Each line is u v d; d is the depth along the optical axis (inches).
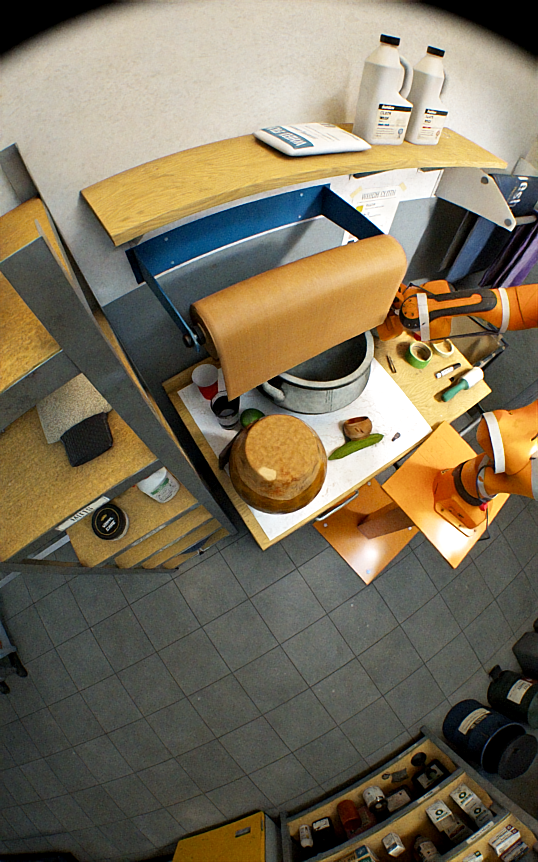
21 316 9.86
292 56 11.32
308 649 64.66
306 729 59.66
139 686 61.64
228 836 45.40
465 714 54.64
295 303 21.09
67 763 54.58
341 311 24.54
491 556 69.64
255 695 61.84
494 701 57.12
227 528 58.41
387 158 16.19
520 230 29.73
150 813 51.98
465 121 20.20
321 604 67.22
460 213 37.32
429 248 43.32
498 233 35.02
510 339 55.57
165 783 54.91
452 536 35.71
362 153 16.22
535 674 55.83
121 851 47.11
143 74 9.60
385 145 17.04
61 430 19.97
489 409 72.04
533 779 34.93
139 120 12.58
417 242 40.47
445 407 41.26
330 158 15.68
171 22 6.74
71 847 45.66
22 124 8.70
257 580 68.49
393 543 70.17
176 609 66.57
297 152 14.79
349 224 26.07
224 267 29.37
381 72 10.83
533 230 27.89
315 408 32.60
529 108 17.91
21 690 59.24
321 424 40.22
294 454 26.64
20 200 12.55
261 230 27.01
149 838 49.38
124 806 52.10
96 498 20.15
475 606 66.55
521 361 55.97
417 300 28.35
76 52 6.32
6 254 11.15
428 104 13.65
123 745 57.30
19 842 43.30
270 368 26.74
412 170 26.36
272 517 37.22
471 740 47.25
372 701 61.27
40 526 19.45
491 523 71.79
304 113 16.58
